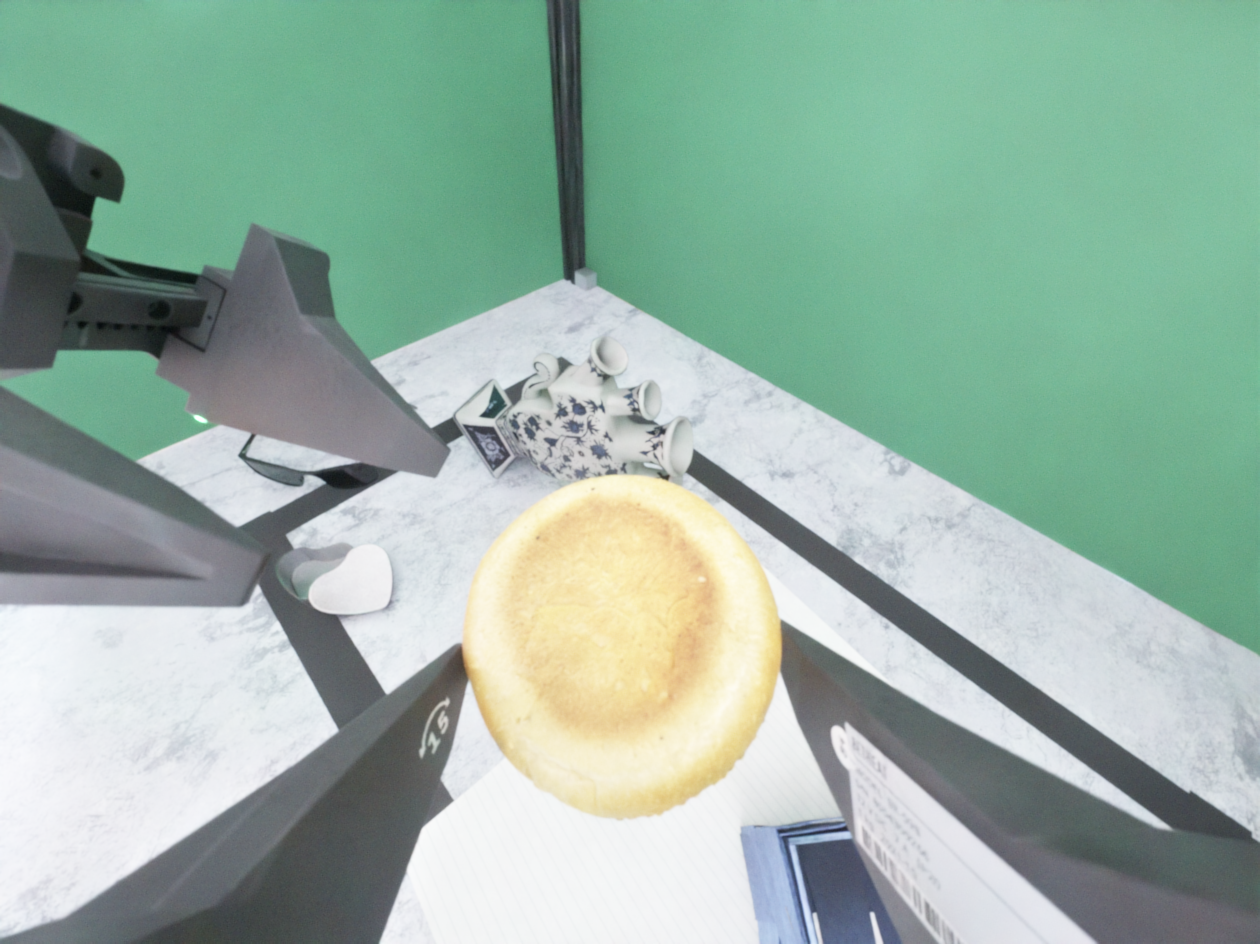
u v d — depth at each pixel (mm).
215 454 506
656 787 77
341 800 64
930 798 58
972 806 52
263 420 132
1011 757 59
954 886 56
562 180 672
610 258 731
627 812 78
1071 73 315
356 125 468
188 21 355
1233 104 279
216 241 440
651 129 557
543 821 315
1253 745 373
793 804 330
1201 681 405
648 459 383
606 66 553
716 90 481
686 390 624
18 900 277
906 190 415
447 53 490
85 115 345
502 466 492
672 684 83
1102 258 353
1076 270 367
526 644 92
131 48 343
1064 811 51
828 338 547
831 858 310
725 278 601
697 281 636
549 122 618
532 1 520
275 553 433
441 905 285
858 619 424
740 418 594
